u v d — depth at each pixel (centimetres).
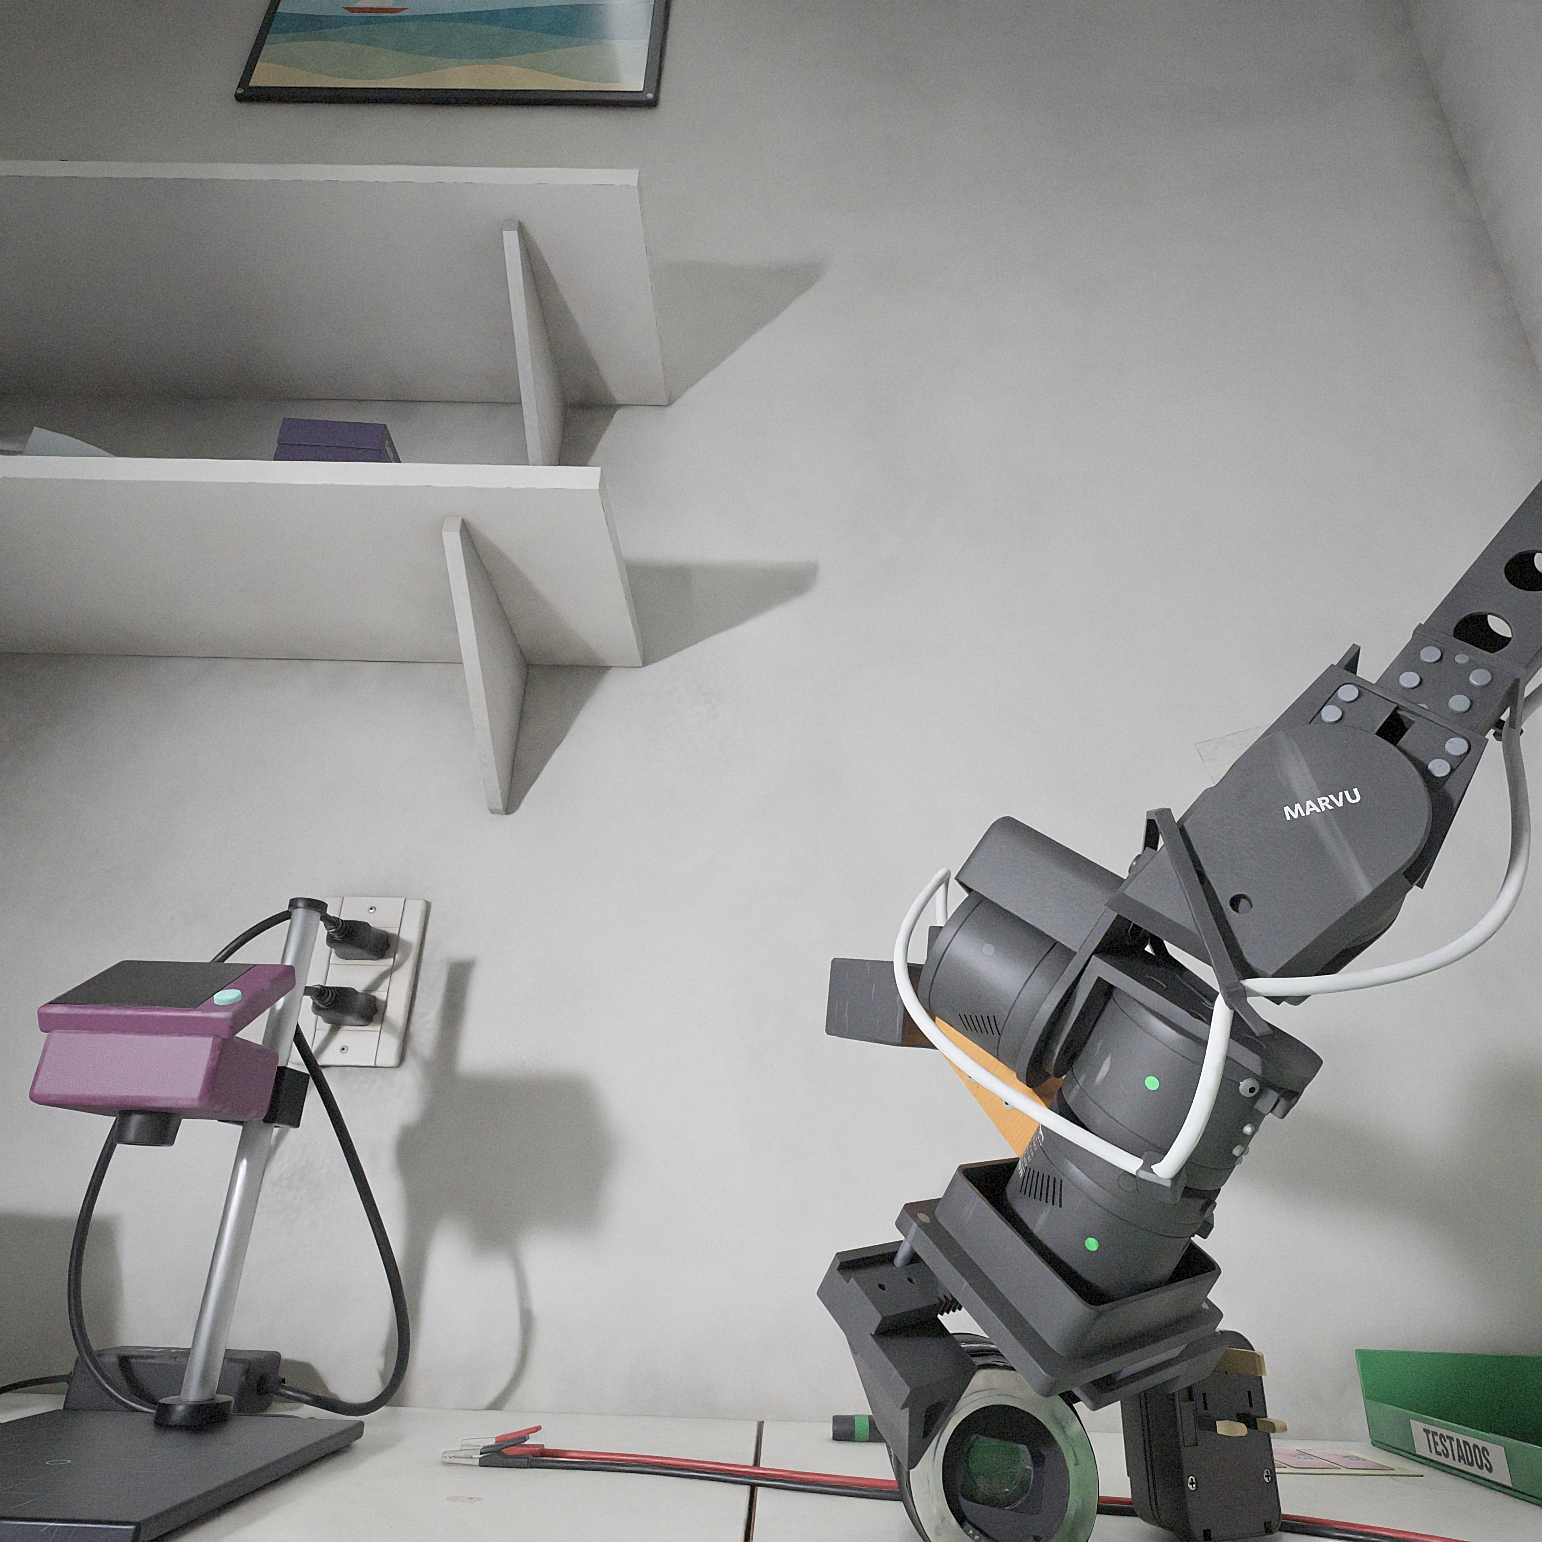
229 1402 50.4
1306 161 108.5
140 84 115.1
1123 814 78.1
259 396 95.2
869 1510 42.3
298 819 78.3
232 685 83.2
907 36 117.8
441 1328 64.1
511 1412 61.5
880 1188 67.3
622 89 112.6
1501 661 32.5
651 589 86.8
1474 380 95.8
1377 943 73.8
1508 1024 71.4
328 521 67.1
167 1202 67.2
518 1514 40.0
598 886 76.0
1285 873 30.3
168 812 78.6
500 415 94.8
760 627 85.1
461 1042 71.3
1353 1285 64.8
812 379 96.4
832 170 108.4
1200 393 95.4
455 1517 39.3
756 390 95.8
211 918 75.1
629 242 79.1
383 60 115.0
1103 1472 50.7
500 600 75.0
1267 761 31.7
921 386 95.9
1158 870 31.8
